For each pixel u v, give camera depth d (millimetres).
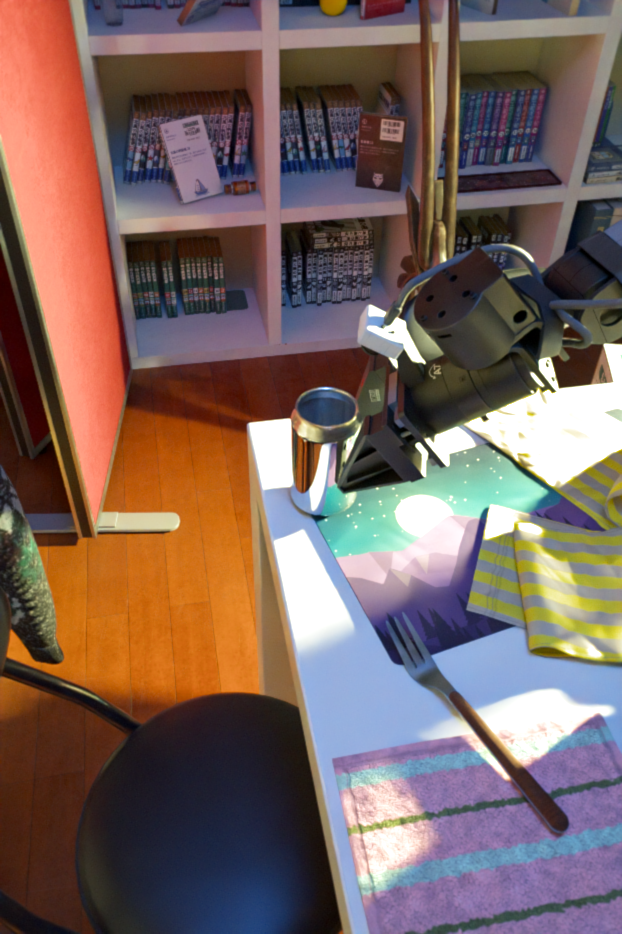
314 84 2025
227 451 1904
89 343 1631
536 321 624
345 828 577
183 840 813
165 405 2024
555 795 593
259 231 2069
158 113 1891
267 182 1860
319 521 788
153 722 918
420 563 752
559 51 1987
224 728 904
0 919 712
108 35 1603
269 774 864
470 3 1787
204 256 2153
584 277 634
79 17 1573
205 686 1449
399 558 756
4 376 1688
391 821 577
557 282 655
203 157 1916
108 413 1802
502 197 2001
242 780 858
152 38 1620
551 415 913
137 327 2211
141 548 1681
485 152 2092
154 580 1621
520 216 2294
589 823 579
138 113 1882
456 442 881
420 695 655
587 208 2093
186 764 871
